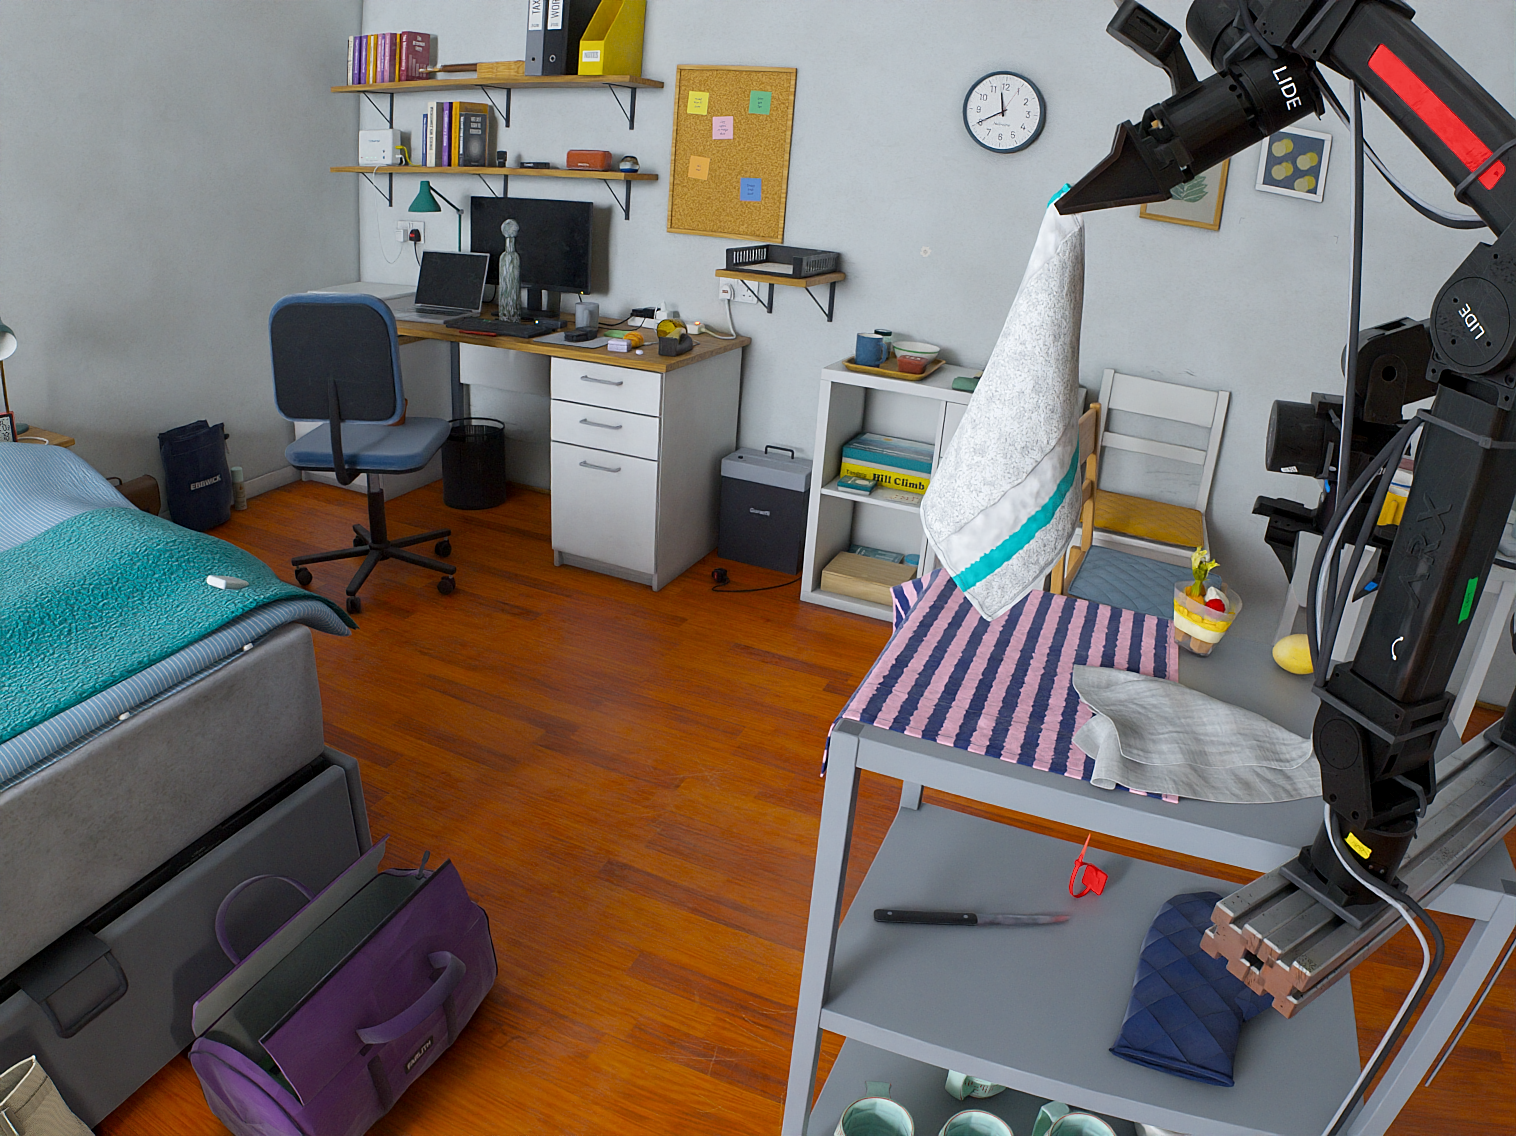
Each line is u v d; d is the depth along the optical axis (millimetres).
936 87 2797
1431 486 490
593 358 2848
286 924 1235
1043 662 942
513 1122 1305
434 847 1866
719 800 2118
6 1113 783
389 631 2677
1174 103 601
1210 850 713
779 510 3240
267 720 1393
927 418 3162
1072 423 713
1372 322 2557
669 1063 1449
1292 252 2582
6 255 2327
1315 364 2664
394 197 3654
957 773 773
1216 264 2679
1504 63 2146
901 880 1116
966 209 2898
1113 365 2897
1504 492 470
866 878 1115
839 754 806
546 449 3784
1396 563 517
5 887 964
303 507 3497
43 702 1097
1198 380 2814
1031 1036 903
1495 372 441
